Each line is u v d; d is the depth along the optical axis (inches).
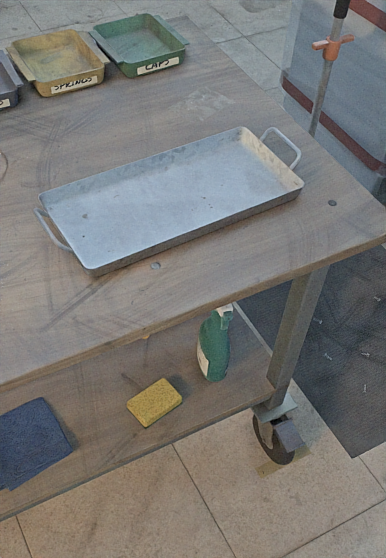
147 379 55.76
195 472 62.73
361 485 62.67
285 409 59.09
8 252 35.54
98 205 38.07
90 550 57.62
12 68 44.42
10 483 49.07
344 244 37.10
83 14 117.71
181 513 60.12
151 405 52.75
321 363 71.30
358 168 83.99
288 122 44.32
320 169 41.28
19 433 51.58
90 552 57.51
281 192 39.53
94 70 44.81
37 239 36.26
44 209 36.72
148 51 48.99
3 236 36.29
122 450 51.48
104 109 44.31
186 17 52.82
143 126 43.30
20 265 34.98
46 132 42.42
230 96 45.97
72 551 57.50
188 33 51.23
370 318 75.63
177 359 57.21
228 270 35.43
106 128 42.98
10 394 54.23
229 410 54.24
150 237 36.60
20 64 44.78
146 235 36.68
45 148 41.37
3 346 31.60
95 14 117.90
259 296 76.93
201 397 54.88
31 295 33.70
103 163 40.69
